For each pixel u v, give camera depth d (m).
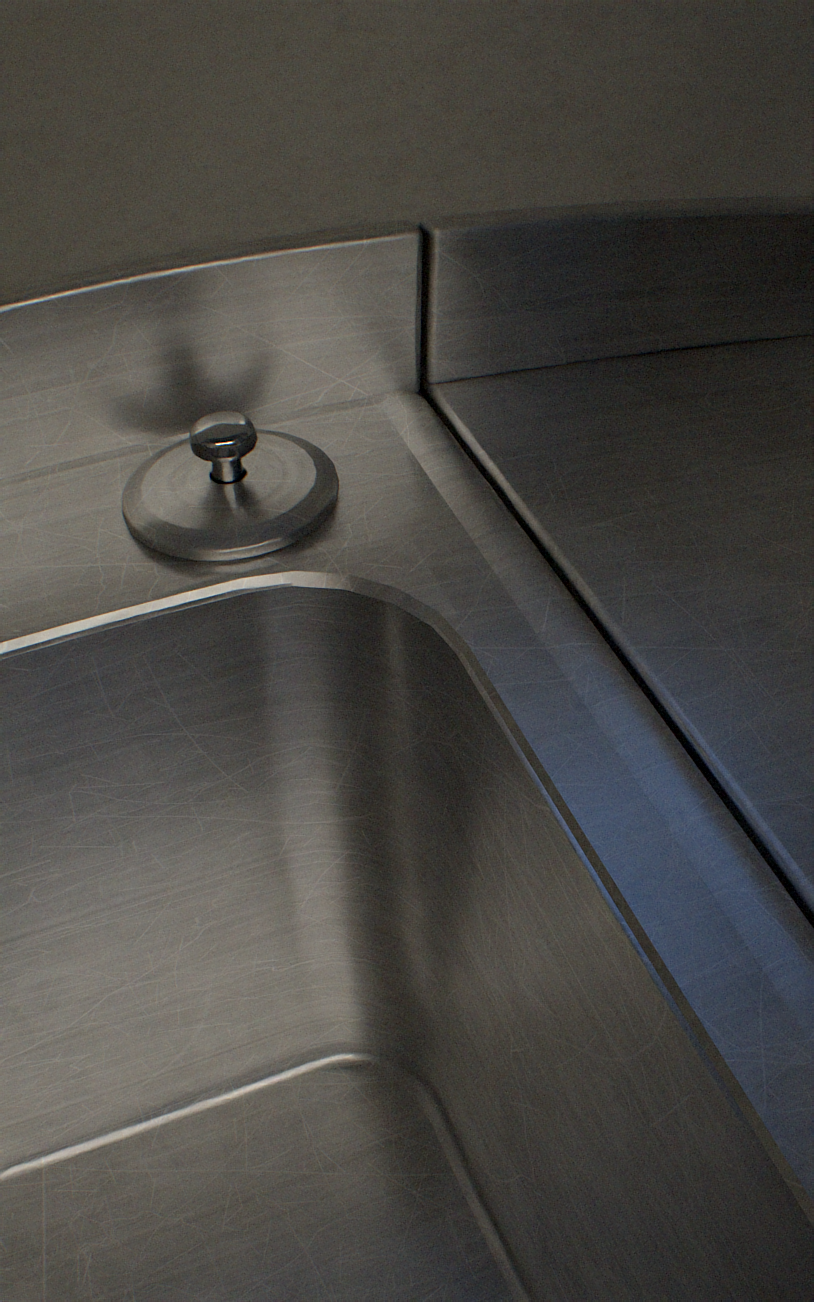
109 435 0.315
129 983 0.380
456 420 0.350
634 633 0.287
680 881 0.236
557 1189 0.335
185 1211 0.427
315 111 0.282
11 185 0.252
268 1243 0.424
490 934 0.321
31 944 0.340
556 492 0.327
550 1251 0.367
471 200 0.330
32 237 0.268
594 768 0.255
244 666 0.305
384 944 0.416
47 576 0.279
